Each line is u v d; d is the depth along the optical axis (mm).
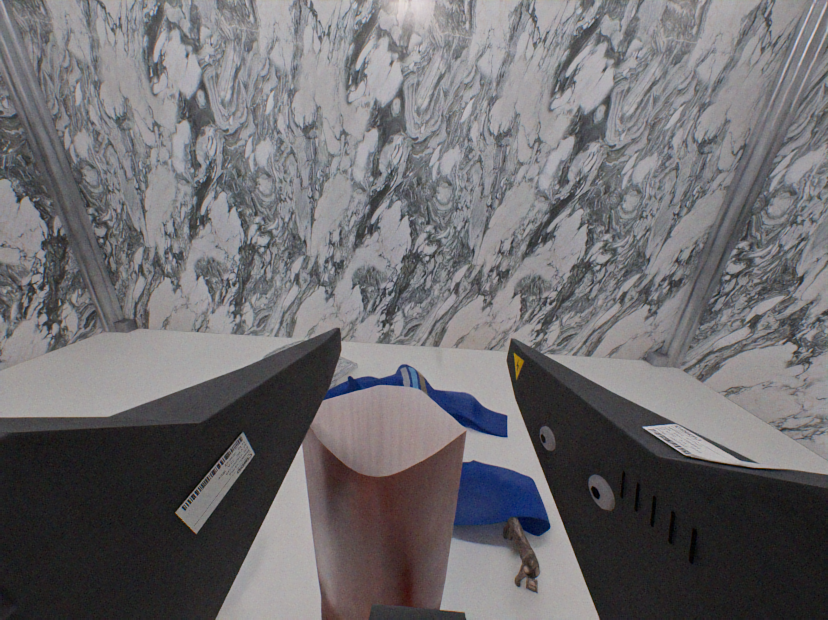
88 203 589
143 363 546
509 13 449
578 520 61
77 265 607
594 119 493
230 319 670
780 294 458
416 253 591
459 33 460
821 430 404
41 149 528
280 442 68
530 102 488
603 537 54
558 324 633
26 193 526
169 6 467
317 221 578
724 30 444
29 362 533
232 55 486
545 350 657
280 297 643
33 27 487
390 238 583
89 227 602
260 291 640
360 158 533
